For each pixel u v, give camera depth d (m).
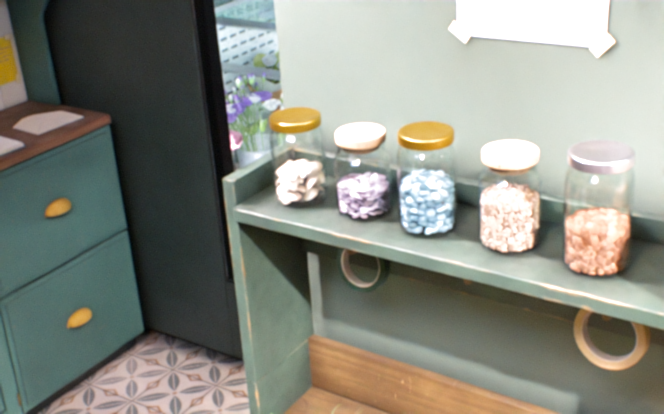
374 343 1.707
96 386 3.424
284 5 1.539
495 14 1.341
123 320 3.460
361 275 1.664
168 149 3.240
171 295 3.523
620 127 1.304
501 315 1.530
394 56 1.459
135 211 3.457
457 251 1.314
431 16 1.399
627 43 1.257
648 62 1.252
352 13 1.473
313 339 1.737
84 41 3.267
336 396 1.750
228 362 3.497
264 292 1.599
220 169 3.144
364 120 1.535
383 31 1.454
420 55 1.433
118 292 3.413
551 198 1.362
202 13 2.934
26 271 3.063
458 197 1.446
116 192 3.316
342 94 1.540
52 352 3.214
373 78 1.496
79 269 3.242
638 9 1.234
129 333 3.498
